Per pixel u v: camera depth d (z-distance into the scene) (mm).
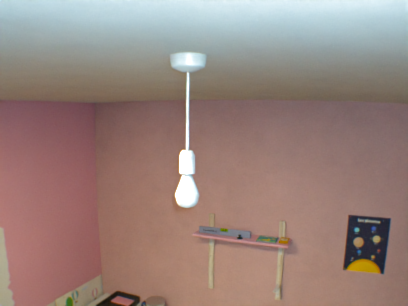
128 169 3084
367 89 1485
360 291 2511
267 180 2657
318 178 2520
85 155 3068
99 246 3321
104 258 3329
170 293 3109
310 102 2467
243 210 2757
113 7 446
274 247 2708
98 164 3197
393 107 2268
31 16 454
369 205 2414
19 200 2412
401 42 585
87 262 3163
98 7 441
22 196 2437
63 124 2784
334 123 2428
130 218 3148
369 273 2471
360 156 2394
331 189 2497
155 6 450
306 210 2582
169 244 3038
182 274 3035
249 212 2742
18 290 2412
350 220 2475
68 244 2921
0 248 2261
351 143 2404
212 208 2848
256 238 2626
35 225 2567
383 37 564
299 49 724
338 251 2535
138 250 3166
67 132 2836
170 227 3011
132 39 647
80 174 3024
